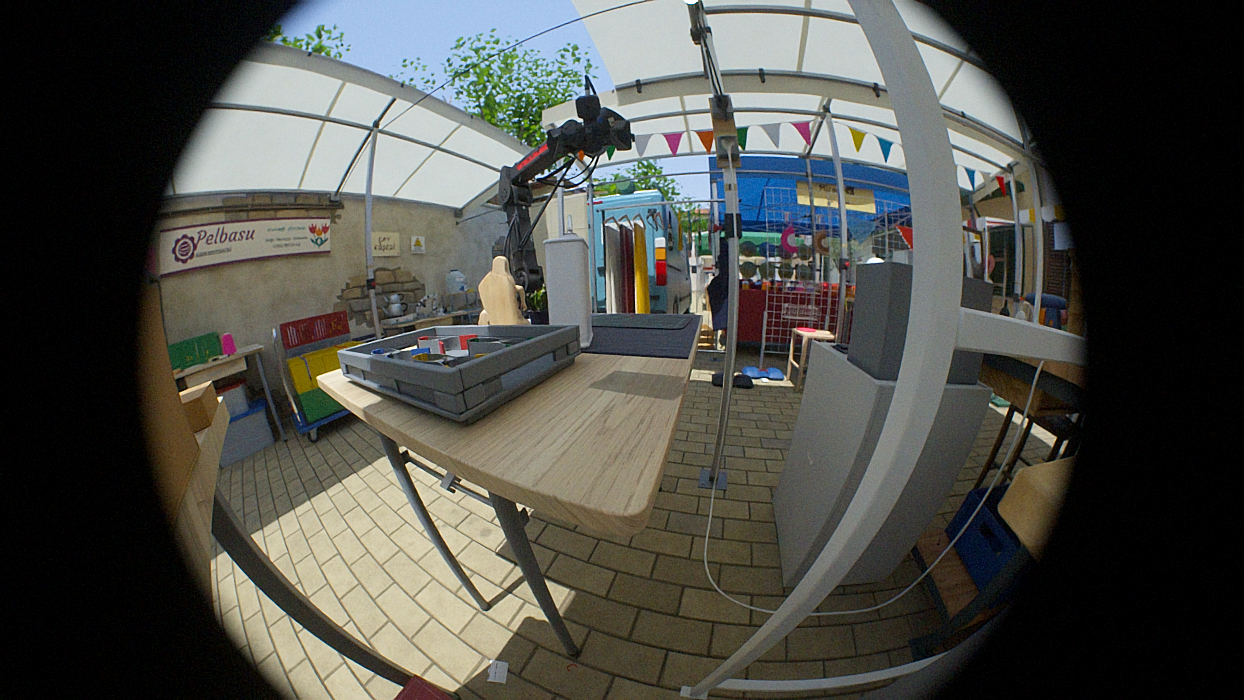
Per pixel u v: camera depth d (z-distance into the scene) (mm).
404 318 2290
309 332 1341
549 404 229
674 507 896
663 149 2018
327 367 1229
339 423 1407
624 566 664
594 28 726
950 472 270
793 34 534
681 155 2038
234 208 638
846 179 1546
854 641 266
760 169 1990
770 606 456
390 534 672
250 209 788
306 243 1388
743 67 841
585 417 204
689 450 1248
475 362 187
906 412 80
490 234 3774
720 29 643
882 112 843
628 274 2212
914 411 75
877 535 366
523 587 580
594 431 183
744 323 2635
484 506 896
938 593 190
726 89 952
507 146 2016
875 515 91
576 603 541
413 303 2710
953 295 57
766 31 575
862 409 368
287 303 1330
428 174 2062
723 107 531
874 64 462
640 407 217
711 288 2043
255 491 558
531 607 519
